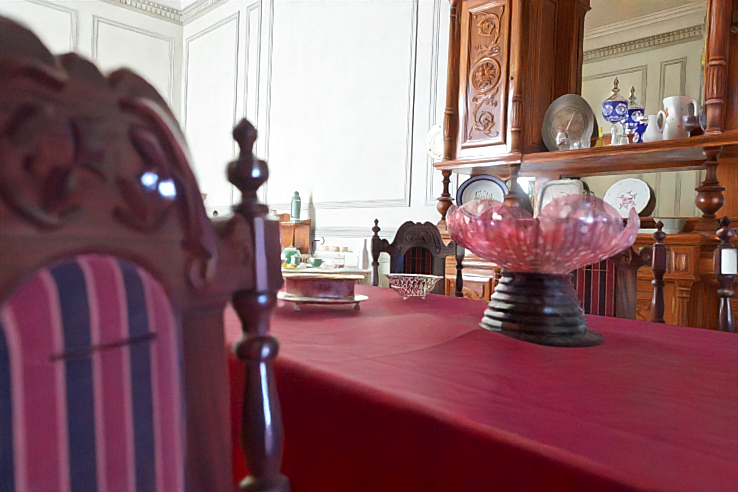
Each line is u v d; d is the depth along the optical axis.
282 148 5.606
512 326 1.099
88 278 0.313
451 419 0.601
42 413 0.279
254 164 0.501
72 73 0.315
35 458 0.275
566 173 3.312
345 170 4.895
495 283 3.048
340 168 4.945
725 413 0.657
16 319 0.273
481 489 0.568
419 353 0.940
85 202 0.318
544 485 0.516
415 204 4.288
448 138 3.501
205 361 0.418
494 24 3.333
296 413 0.809
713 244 2.319
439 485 0.609
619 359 0.955
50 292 0.290
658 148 2.606
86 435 0.303
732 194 2.699
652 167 2.964
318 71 5.206
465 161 3.358
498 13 3.319
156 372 0.357
